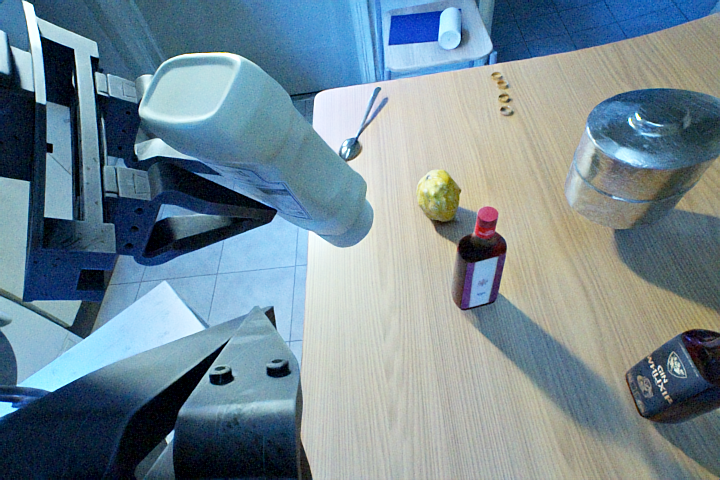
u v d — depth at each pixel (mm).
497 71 822
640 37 816
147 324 794
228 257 1641
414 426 490
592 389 486
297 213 248
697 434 453
